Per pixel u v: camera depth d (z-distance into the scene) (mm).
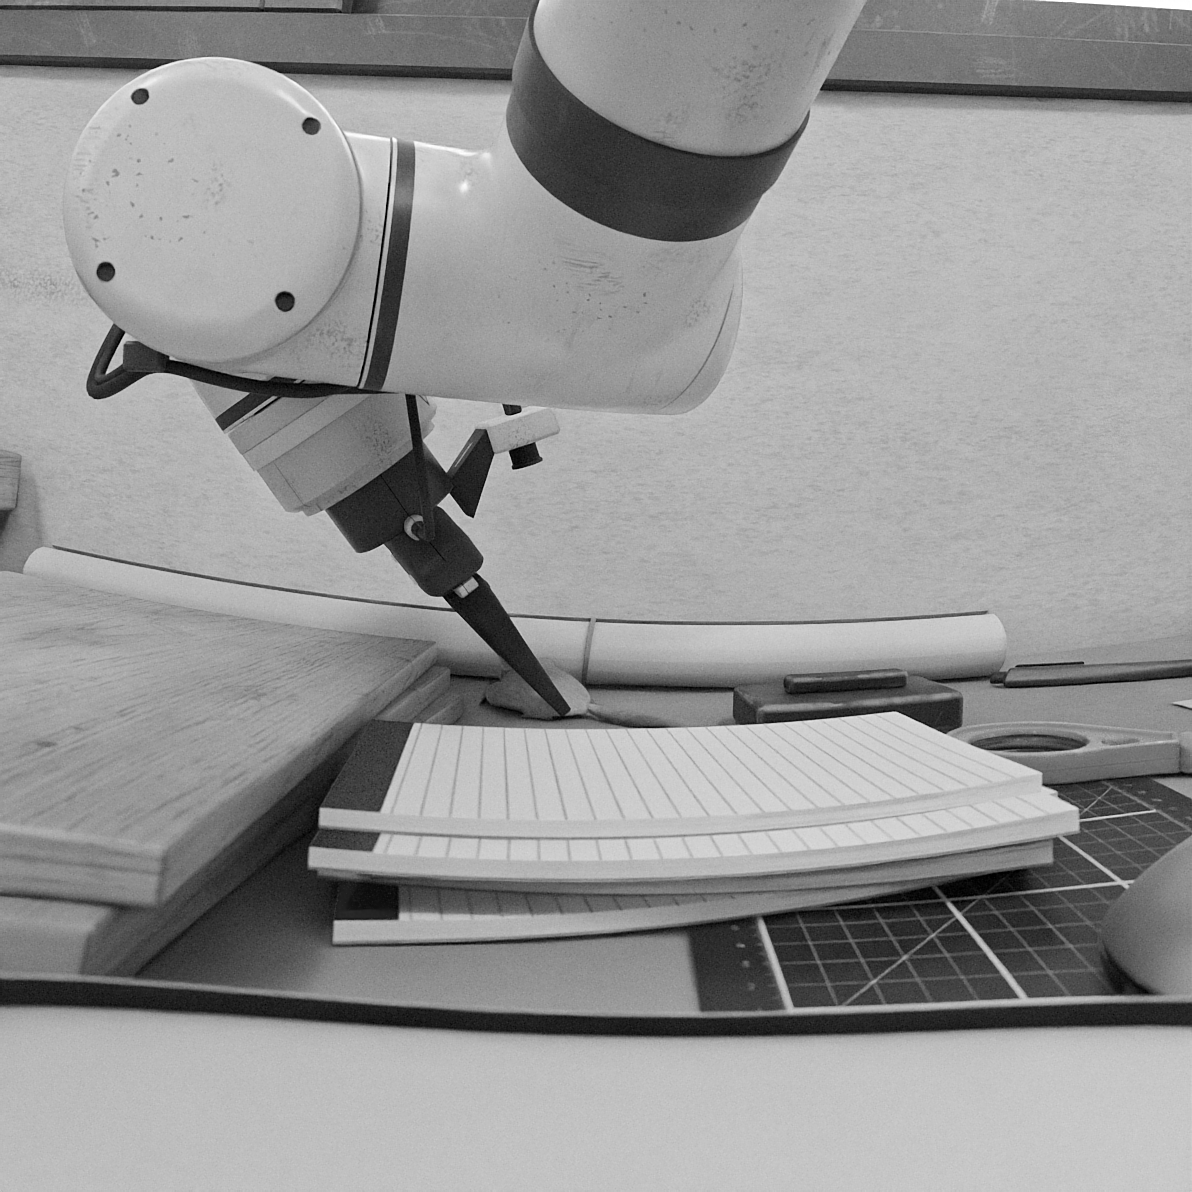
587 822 199
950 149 746
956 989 154
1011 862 197
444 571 395
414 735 274
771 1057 88
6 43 765
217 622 407
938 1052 89
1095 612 599
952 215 724
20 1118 78
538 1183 74
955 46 766
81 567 524
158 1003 101
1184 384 666
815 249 714
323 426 414
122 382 338
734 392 671
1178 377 668
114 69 772
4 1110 79
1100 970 159
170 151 285
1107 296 696
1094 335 684
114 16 775
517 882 195
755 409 666
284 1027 90
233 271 282
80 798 156
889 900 198
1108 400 663
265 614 513
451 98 762
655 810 208
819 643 508
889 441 655
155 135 285
